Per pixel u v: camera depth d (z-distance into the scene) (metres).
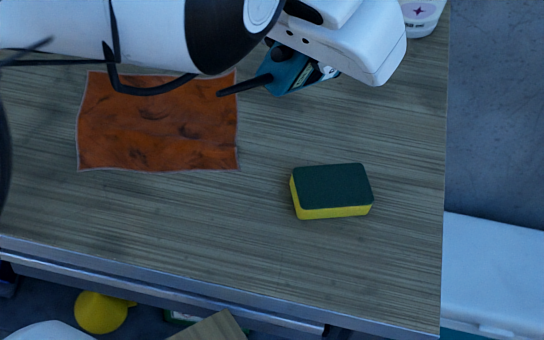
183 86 0.959
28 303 1.479
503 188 1.464
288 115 0.927
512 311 1.322
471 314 1.329
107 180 0.865
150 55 0.338
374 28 0.442
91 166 0.877
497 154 1.383
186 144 0.884
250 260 0.796
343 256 0.799
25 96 0.950
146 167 0.876
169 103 0.940
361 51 0.443
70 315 1.462
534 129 1.300
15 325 1.449
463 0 1.108
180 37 0.316
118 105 0.939
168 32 0.317
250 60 0.990
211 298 0.871
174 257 0.799
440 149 0.892
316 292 0.772
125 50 0.343
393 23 0.449
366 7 0.441
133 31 0.327
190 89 0.955
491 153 1.385
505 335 1.336
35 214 0.835
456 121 1.336
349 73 0.500
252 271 0.788
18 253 0.911
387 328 0.757
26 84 0.964
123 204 0.843
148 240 0.813
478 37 1.160
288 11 0.423
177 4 0.306
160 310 1.467
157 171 0.872
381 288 0.774
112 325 1.430
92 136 0.906
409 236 0.814
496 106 1.277
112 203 0.844
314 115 0.927
